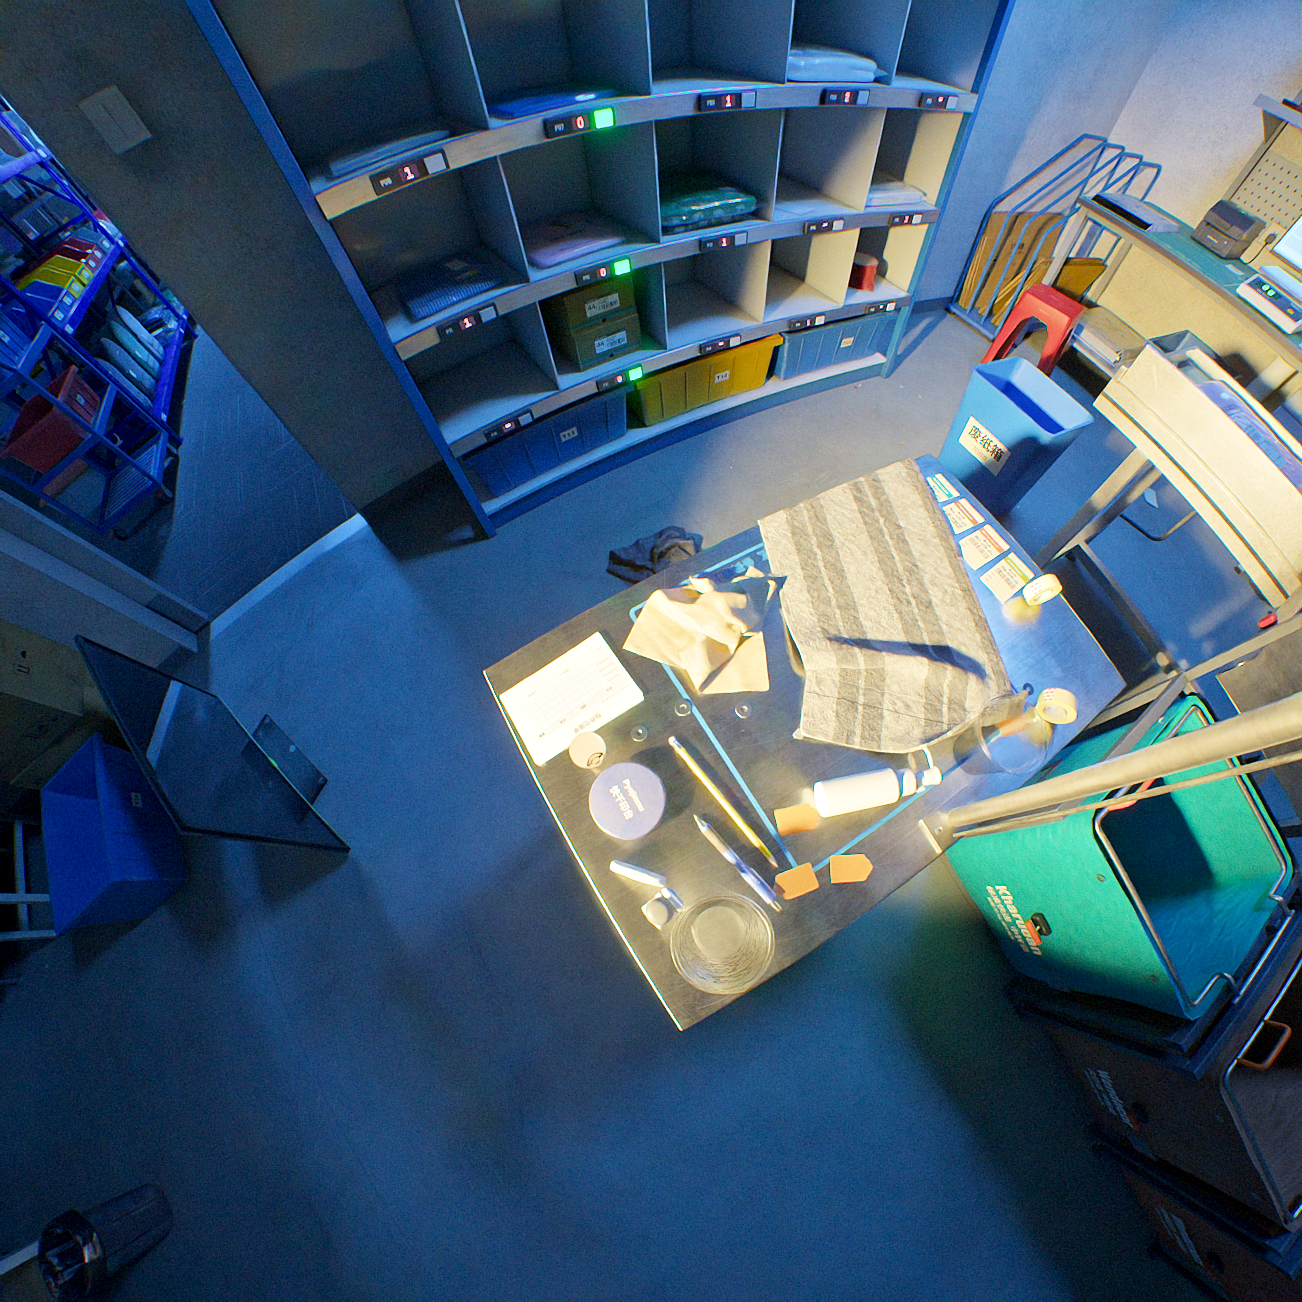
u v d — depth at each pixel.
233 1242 0.884
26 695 0.826
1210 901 0.772
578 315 1.034
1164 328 1.579
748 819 0.531
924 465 0.674
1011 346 1.914
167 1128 0.978
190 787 0.794
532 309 0.958
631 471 1.605
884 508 0.641
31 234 2.080
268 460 1.763
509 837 1.269
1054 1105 1.025
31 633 0.876
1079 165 1.306
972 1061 1.081
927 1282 0.893
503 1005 1.148
